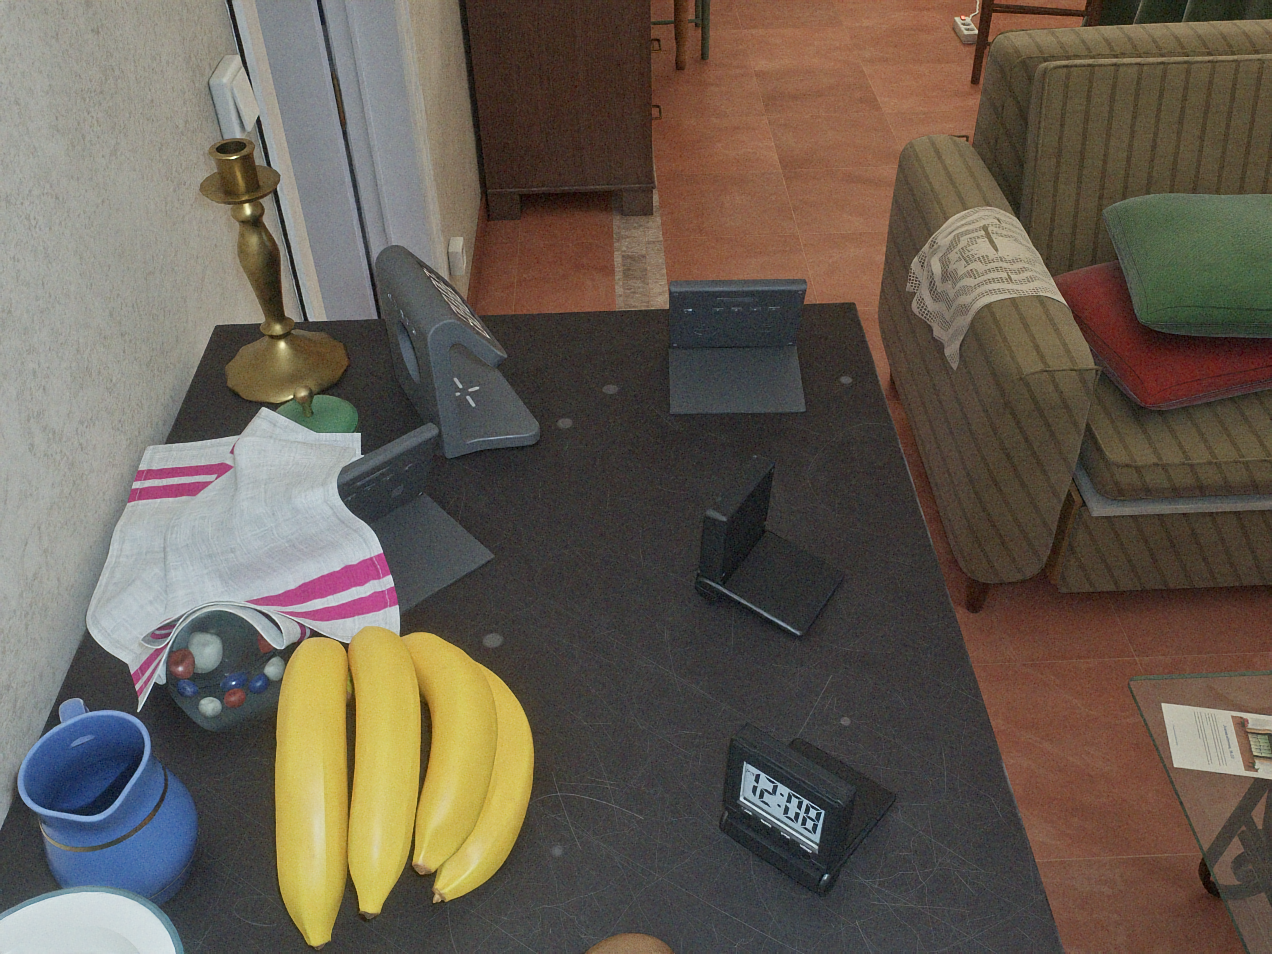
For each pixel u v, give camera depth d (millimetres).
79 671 754
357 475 765
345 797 607
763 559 798
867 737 704
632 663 751
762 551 802
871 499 865
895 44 4463
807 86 4181
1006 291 1984
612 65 3193
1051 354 1865
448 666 660
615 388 974
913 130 3893
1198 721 1516
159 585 793
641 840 654
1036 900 623
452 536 837
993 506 2022
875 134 3876
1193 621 2244
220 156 862
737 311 953
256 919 623
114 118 909
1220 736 1498
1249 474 1957
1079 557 2112
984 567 2117
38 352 775
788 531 840
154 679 685
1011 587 2320
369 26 2153
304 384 968
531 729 713
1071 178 2246
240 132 1160
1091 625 2241
